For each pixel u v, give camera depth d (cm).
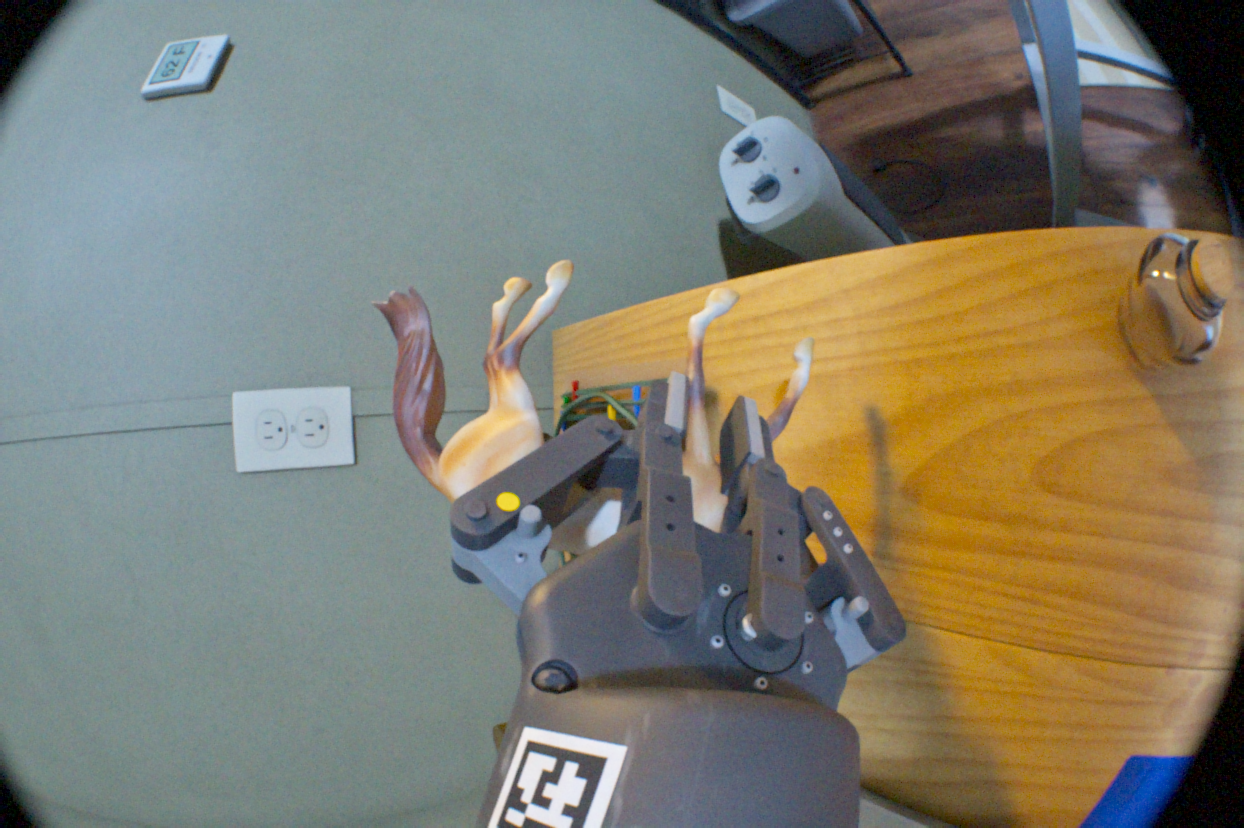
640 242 52.7
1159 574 5.2
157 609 23.5
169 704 22.4
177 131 20.4
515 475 10.7
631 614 8.8
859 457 19.7
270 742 28.8
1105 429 8.6
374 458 36.7
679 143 56.4
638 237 52.5
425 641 39.5
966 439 14.8
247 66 22.9
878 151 70.8
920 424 16.8
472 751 42.3
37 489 14.9
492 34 38.3
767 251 69.0
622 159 50.5
